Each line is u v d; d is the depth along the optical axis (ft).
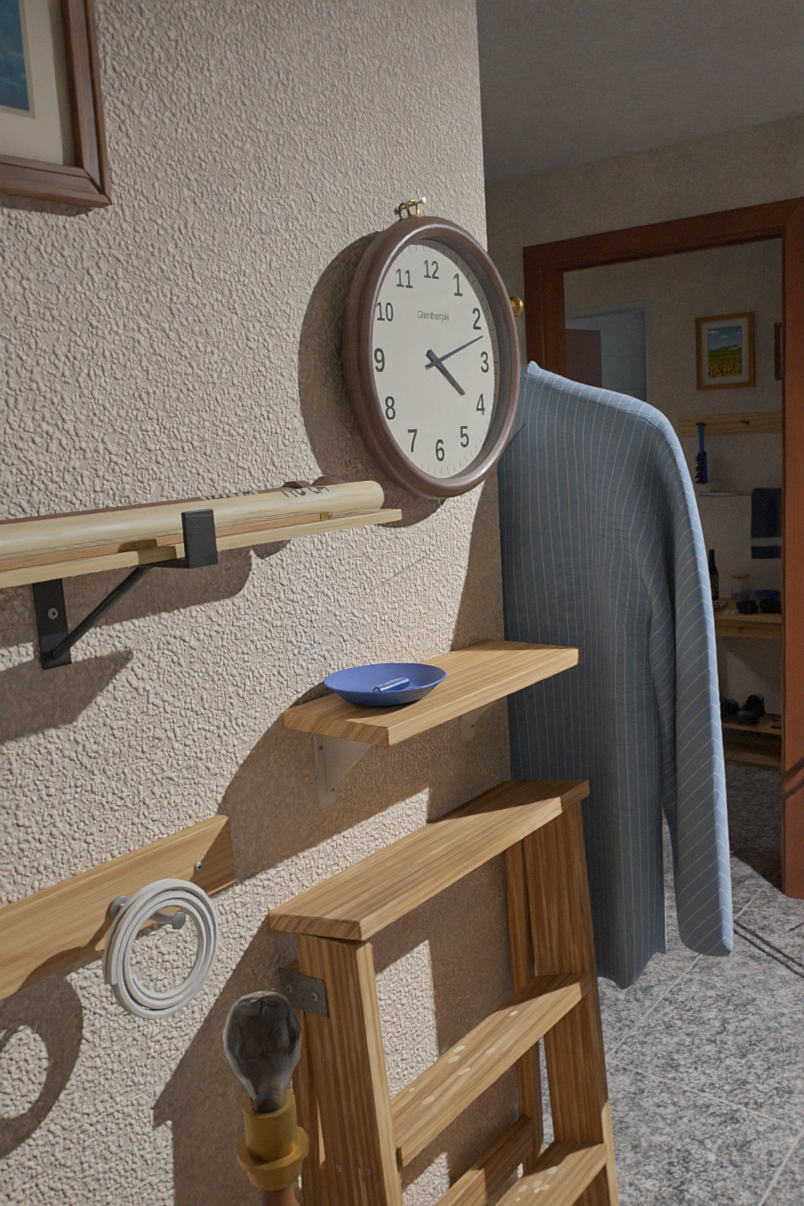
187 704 2.848
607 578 3.872
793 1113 7.451
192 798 2.880
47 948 2.482
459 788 3.906
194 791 2.885
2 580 1.829
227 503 2.538
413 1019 3.756
